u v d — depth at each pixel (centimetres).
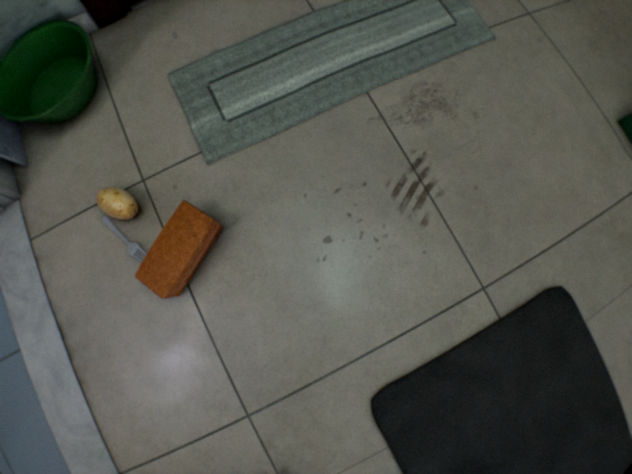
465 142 82.8
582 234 78.6
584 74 87.5
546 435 69.0
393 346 73.6
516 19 90.6
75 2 78.8
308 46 87.2
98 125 83.2
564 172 81.6
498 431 69.4
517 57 88.0
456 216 79.2
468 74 86.5
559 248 77.9
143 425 69.9
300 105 83.9
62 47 83.9
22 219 77.9
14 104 78.7
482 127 83.6
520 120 84.2
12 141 78.2
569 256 77.5
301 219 78.8
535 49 88.7
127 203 73.1
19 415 69.4
